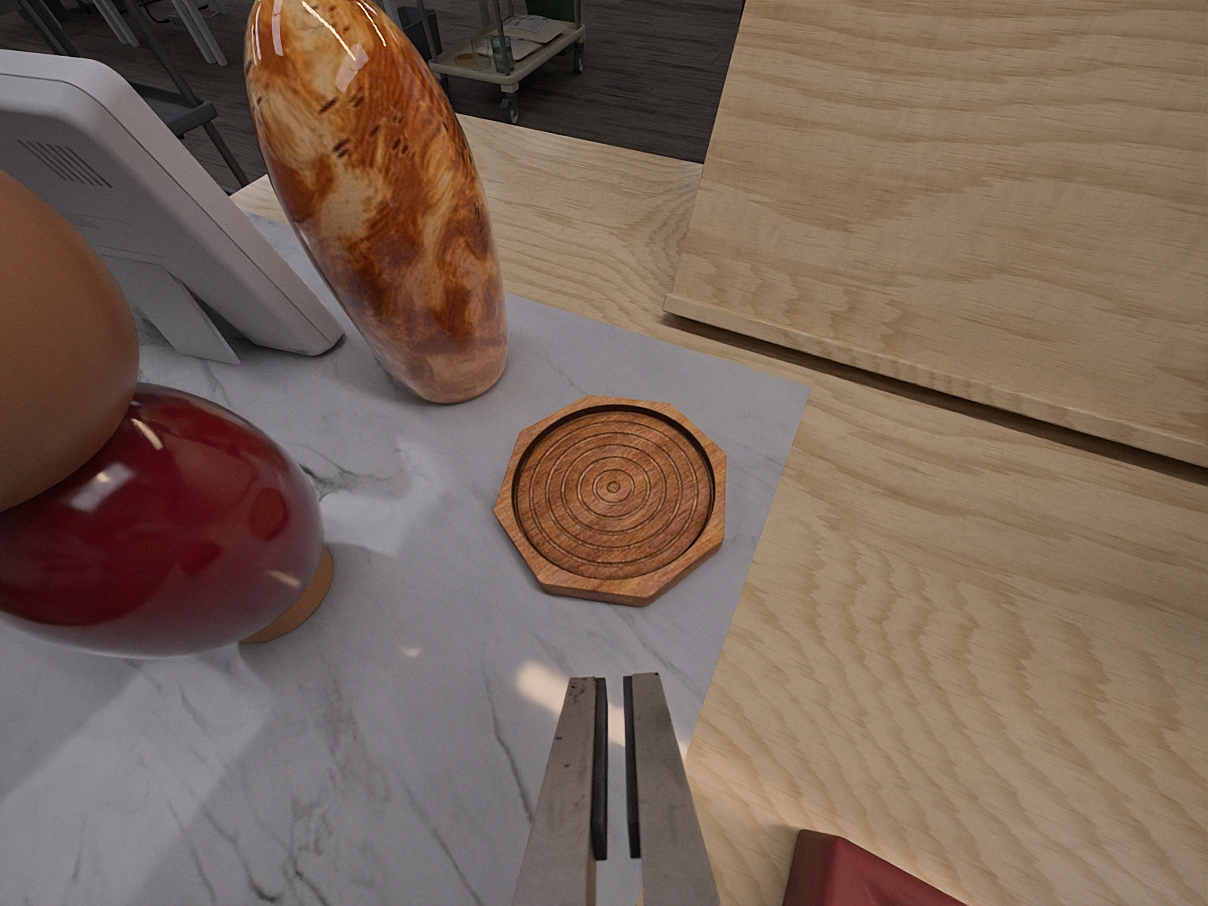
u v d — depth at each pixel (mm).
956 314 249
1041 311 236
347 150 160
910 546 218
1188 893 154
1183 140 202
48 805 172
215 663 197
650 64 2758
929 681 188
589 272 333
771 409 263
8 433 93
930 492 233
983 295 242
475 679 191
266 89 153
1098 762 173
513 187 397
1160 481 234
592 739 93
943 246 242
